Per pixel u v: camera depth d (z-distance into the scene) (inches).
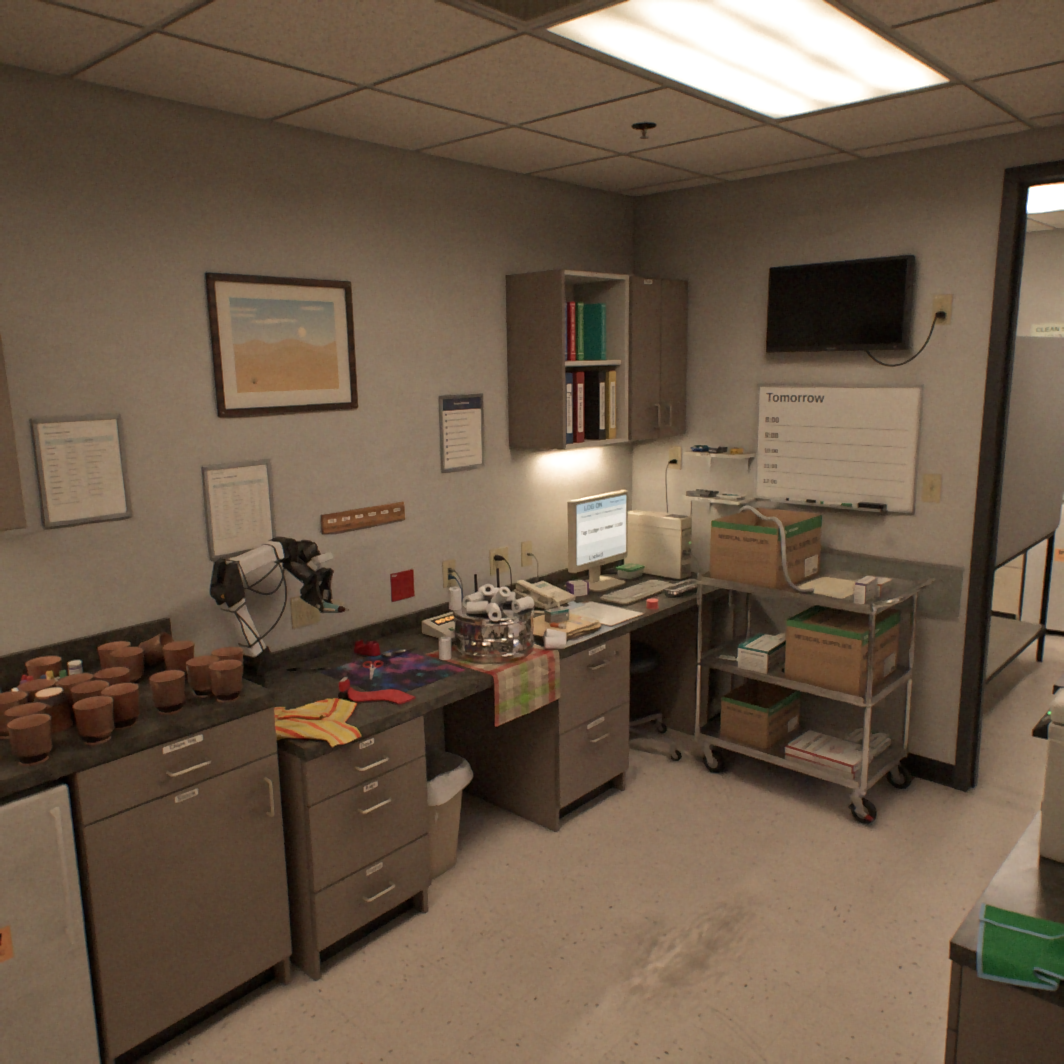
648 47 88.46
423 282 134.57
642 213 169.58
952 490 139.69
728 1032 94.80
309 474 123.58
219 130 108.46
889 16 81.34
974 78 100.51
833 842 130.88
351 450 128.36
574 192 157.48
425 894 115.37
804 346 148.67
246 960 97.58
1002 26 84.70
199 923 92.74
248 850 96.05
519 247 148.90
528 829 135.70
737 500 159.83
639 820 137.78
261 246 114.26
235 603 107.45
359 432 129.03
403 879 111.00
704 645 163.12
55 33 82.25
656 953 107.29
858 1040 93.55
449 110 108.72
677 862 126.28
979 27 84.77
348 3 75.94
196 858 91.56
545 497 161.43
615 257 168.24
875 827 134.85
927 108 112.31
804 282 146.97
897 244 139.54
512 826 136.65
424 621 135.98
